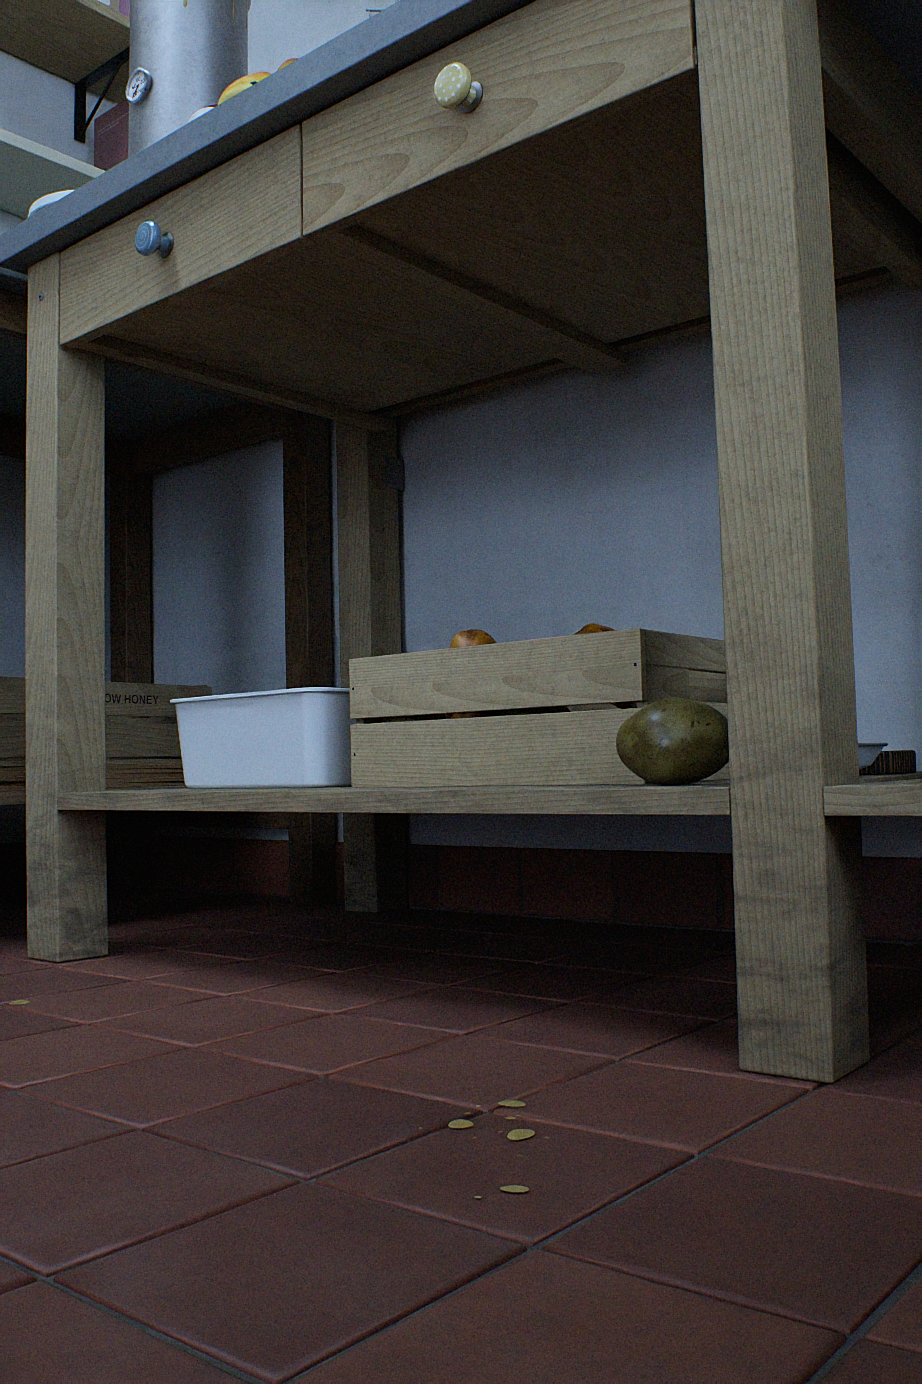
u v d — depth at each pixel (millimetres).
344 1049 929
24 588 2189
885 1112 721
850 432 1434
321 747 1307
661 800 877
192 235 1262
